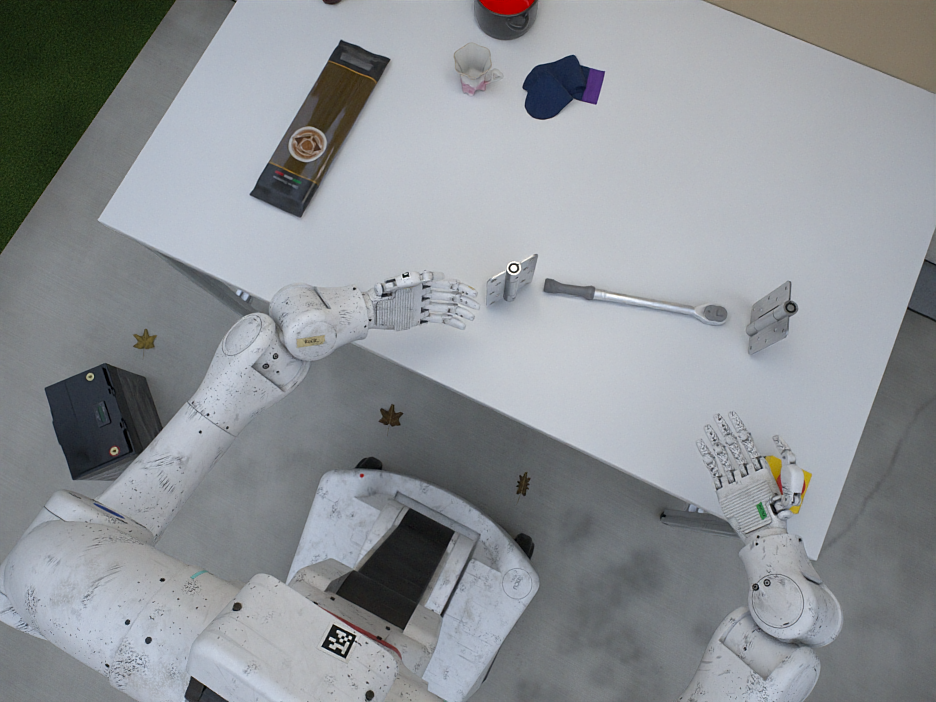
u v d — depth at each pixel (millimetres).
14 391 1876
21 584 496
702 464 1055
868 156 1165
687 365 1088
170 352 1899
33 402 1869
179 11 2130
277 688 401
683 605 1756
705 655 774
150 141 1172
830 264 1123
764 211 1143
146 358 1895
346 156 1166
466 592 1403
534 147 1169
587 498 1813
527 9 1148
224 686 414
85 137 2039
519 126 1177
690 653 1731
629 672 1722
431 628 831
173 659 469
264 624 428
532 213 1143
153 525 789
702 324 1102
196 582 510
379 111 1184
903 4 1064
